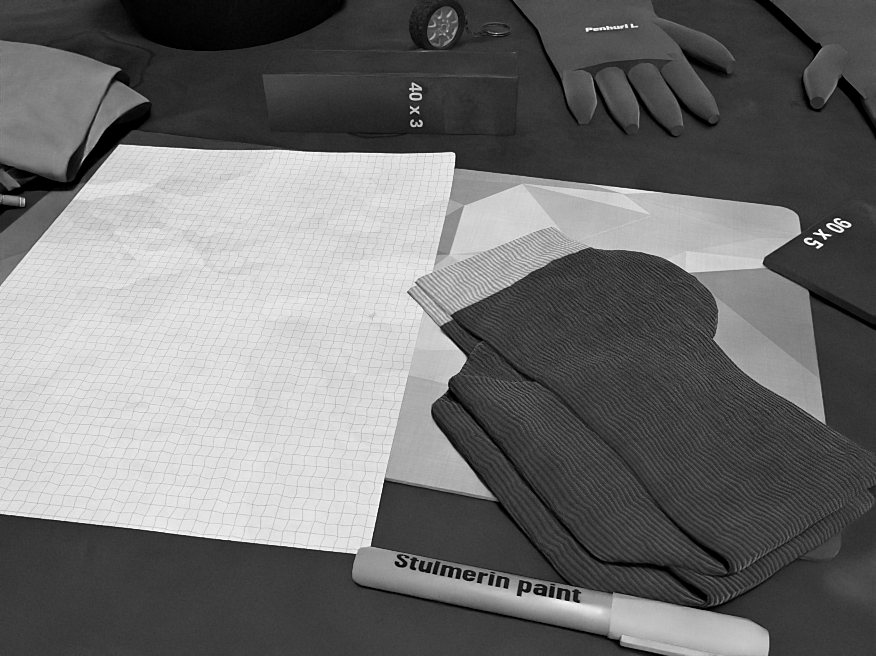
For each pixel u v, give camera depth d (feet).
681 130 1.806
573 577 0.998
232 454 1.150
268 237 1.530
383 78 1.756
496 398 1.134
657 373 1.184
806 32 2.158
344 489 1.106
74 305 1.390
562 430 1.108
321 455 1.146
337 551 1.044
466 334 1.314
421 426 1.186
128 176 1.692
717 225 1.549
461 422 1.141
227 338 1.326
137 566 1.033
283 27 2.193
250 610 0.987
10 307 1.387
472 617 0.978
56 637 0.964
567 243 1.468
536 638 0.958
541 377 1.186
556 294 1.343
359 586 1.009
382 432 1.176
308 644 0.955
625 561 0.994
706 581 0.962
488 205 1.606
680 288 1.380
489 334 1.275
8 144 1.586
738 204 1.601
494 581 0.962
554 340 1.262
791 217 1.567
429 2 2.058
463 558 1.037
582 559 1.008
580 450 1.085
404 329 1.338
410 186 1.653
